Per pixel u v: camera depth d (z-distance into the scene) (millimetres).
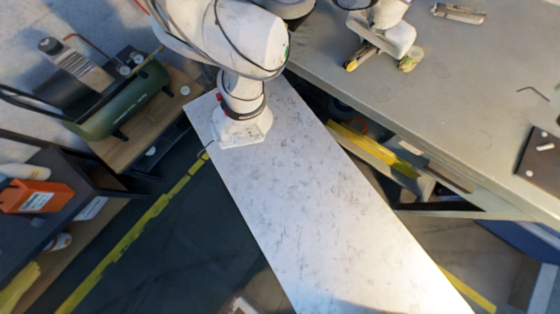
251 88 414
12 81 837
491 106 533
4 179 1008
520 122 516
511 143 499
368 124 1242
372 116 567
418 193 1100
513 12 640
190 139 1498
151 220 1316
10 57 796
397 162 1077
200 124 657
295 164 605
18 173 882
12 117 900
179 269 1220
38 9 783
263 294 1167
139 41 1147
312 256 524
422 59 588
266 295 1165
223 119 559
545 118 518
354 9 404
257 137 631
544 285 1065
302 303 491
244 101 456
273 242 537
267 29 282
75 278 1217
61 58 738
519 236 1008
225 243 1260
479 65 577
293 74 1377
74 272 1228
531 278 1100
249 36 283
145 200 1359
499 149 495
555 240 849
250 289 1177
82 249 1169
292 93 687
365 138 1106
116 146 1105
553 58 578
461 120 522
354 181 584
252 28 280
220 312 1144
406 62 548
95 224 1206
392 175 1136
